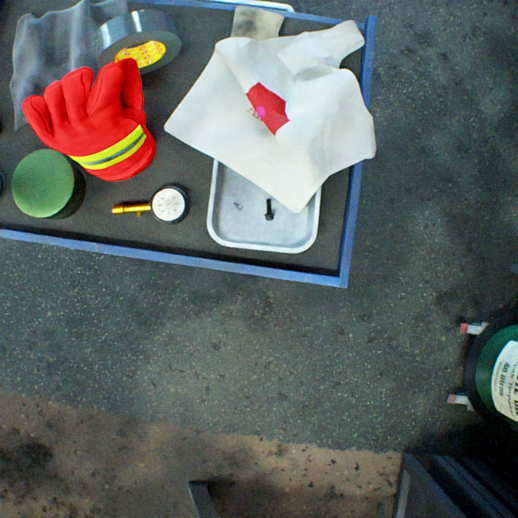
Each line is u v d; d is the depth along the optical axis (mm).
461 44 1621
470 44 1621
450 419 1571
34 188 656
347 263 691
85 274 1589
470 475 1374
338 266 714
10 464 1563
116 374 1576
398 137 1607
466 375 1466
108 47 607
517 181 1602
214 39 728
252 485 1563
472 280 1589
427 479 1326
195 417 1571
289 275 690
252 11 716
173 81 726
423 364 1578
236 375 1577
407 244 1593
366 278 1589
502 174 1603
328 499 1560
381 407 1573
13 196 656
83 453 1566
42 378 1575
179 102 725
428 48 1619
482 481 1353
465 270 1590
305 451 1567
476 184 1601
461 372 1577
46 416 1570
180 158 721
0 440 1566
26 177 656
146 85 726
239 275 1589
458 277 1589
